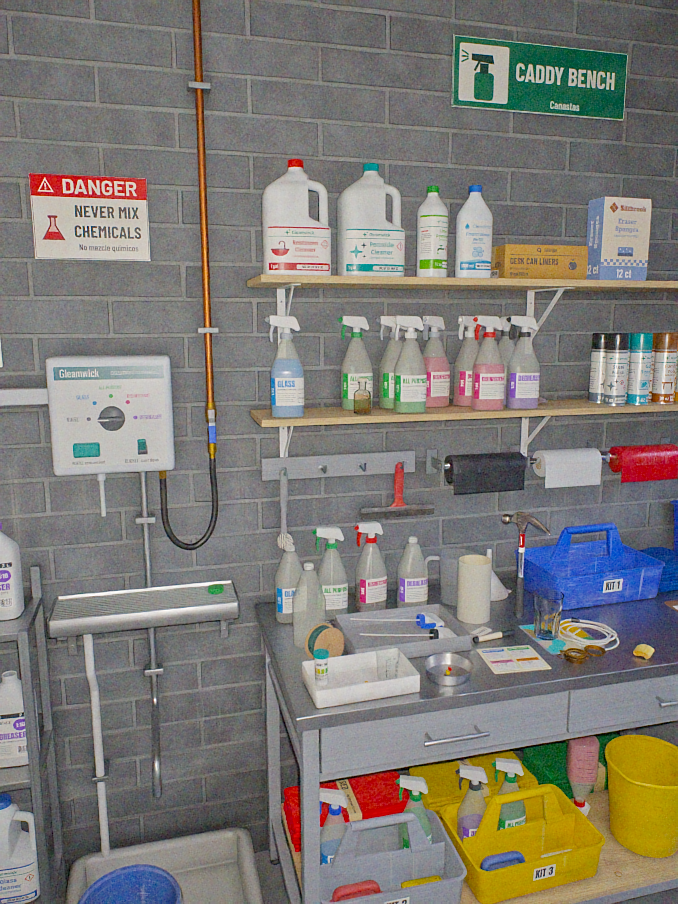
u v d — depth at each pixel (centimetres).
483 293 223.7
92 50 183.8
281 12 194.0
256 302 206.2
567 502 245.5
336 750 163.6
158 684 218.5
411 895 184.4
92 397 186.8
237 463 212.8
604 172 227.4
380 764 167.4
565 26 215.5
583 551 245.5
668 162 232.6
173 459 195.7
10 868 194.4
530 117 217.7
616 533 231.3
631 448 235.9
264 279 177.9
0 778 186.6
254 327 207.3
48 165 185.8
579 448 233.4
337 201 189.9
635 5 220.5
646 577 222.2
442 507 233.2
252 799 233.9
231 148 196.8
